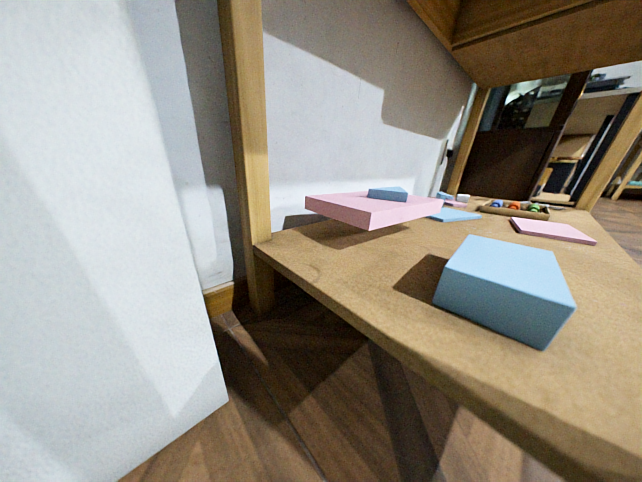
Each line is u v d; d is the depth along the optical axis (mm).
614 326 205
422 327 195
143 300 194
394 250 370
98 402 187
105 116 154
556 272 205
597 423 125
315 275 278
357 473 226
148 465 226
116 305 182
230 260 435
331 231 461
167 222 194
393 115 651
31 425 162
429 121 827
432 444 251
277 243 382
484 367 158
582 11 478
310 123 455
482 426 271
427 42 643
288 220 505
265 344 380
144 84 165
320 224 510
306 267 299
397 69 590
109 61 150
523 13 528
